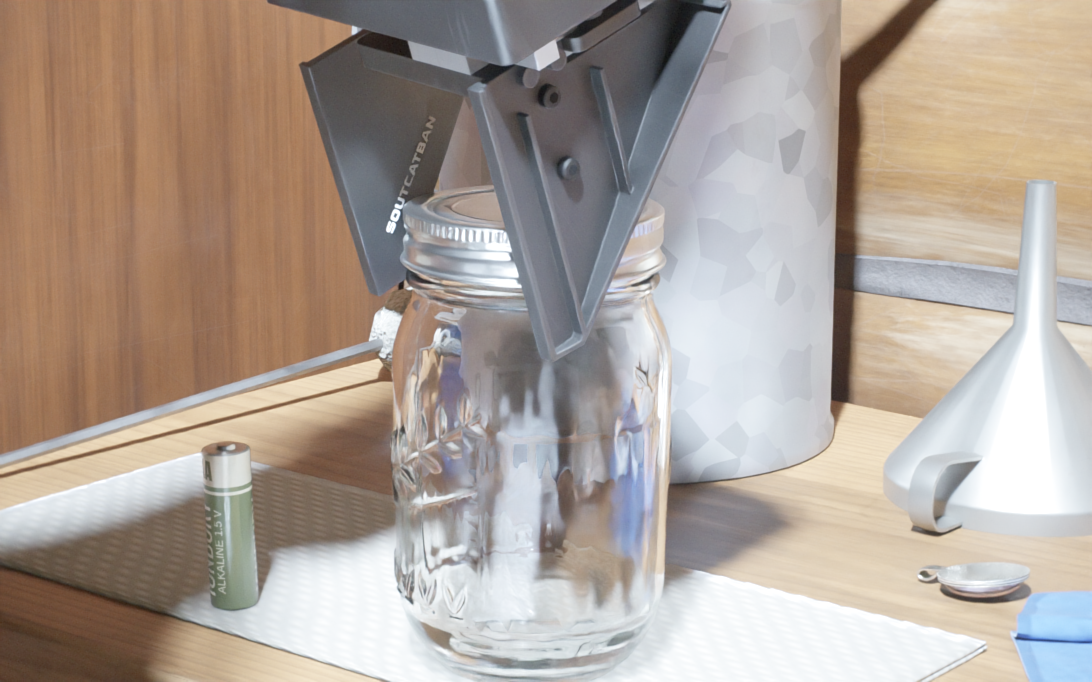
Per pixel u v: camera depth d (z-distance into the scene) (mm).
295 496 900
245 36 1095
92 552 843
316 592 806
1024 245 897
